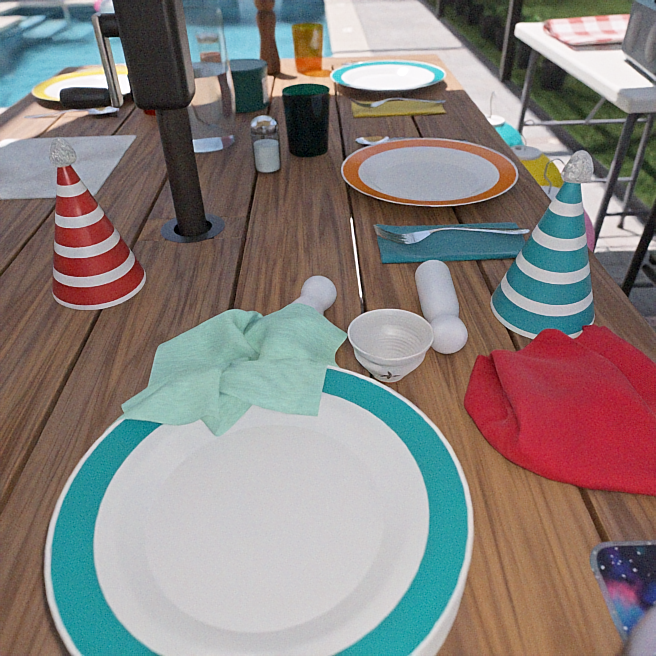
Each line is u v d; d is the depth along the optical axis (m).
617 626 0.343
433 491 0.366
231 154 0.988
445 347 0.535
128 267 0.640
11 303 0.638
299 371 0.455
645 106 1.232
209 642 0.302
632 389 0.465
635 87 1.277
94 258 0.608
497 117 1.399
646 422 0.441
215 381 0.422
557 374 0.488
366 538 0.358
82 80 1.369
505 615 0.352
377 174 0.892
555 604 0.356
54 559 0.332
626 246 2.170
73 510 0.360
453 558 0.327
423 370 0.532
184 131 0.682
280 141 1.031
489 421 0.459
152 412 0.417
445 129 1.059
